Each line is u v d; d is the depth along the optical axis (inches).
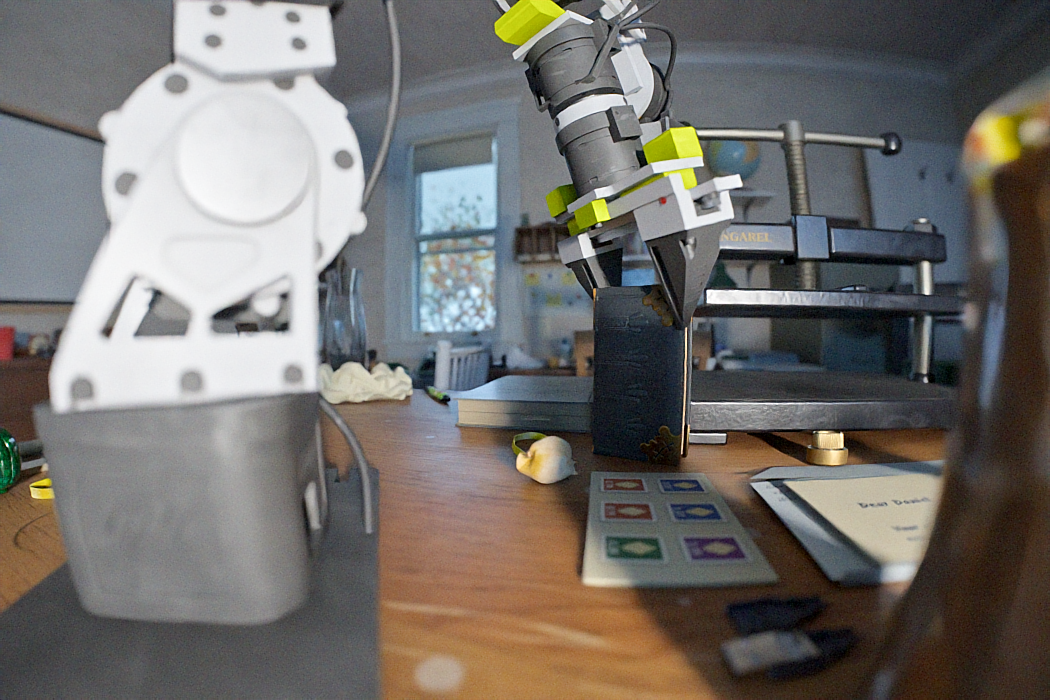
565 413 15.08
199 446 3.52
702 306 12.68
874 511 5.74
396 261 104.62
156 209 3.34
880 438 11.17
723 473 9.68
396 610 4.83
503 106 93.96
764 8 60.35
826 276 56.16
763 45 71.65
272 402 3.99
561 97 9.71
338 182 4.98
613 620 4.58
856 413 10.65
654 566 5.63
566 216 12.56
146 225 3.29
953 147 57.81
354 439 7.04
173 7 3.12
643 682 3.48
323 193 4.86
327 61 4.40
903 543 4.52
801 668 3.10
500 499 8.78
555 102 9.94
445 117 98.30
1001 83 46.51
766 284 81.46
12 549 4.20
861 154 71.80
